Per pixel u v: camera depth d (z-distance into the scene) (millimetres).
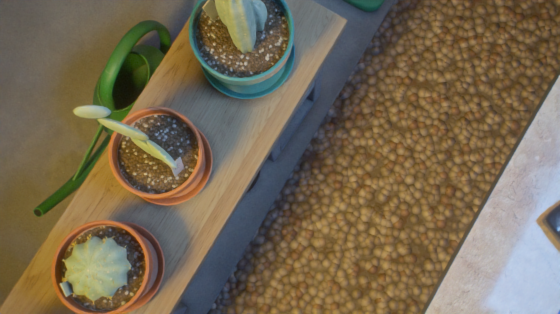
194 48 1025
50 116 1593
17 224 1559
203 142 1128
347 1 1606
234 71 1043
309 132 1577
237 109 1150
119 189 1134
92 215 1129
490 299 750
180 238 1121
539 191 766
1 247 1553
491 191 773
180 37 1170
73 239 1026
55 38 1619
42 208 1302
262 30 1049
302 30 1168
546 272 753
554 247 757
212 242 1120
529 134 775
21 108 1597
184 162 1039
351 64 1598
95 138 1389
